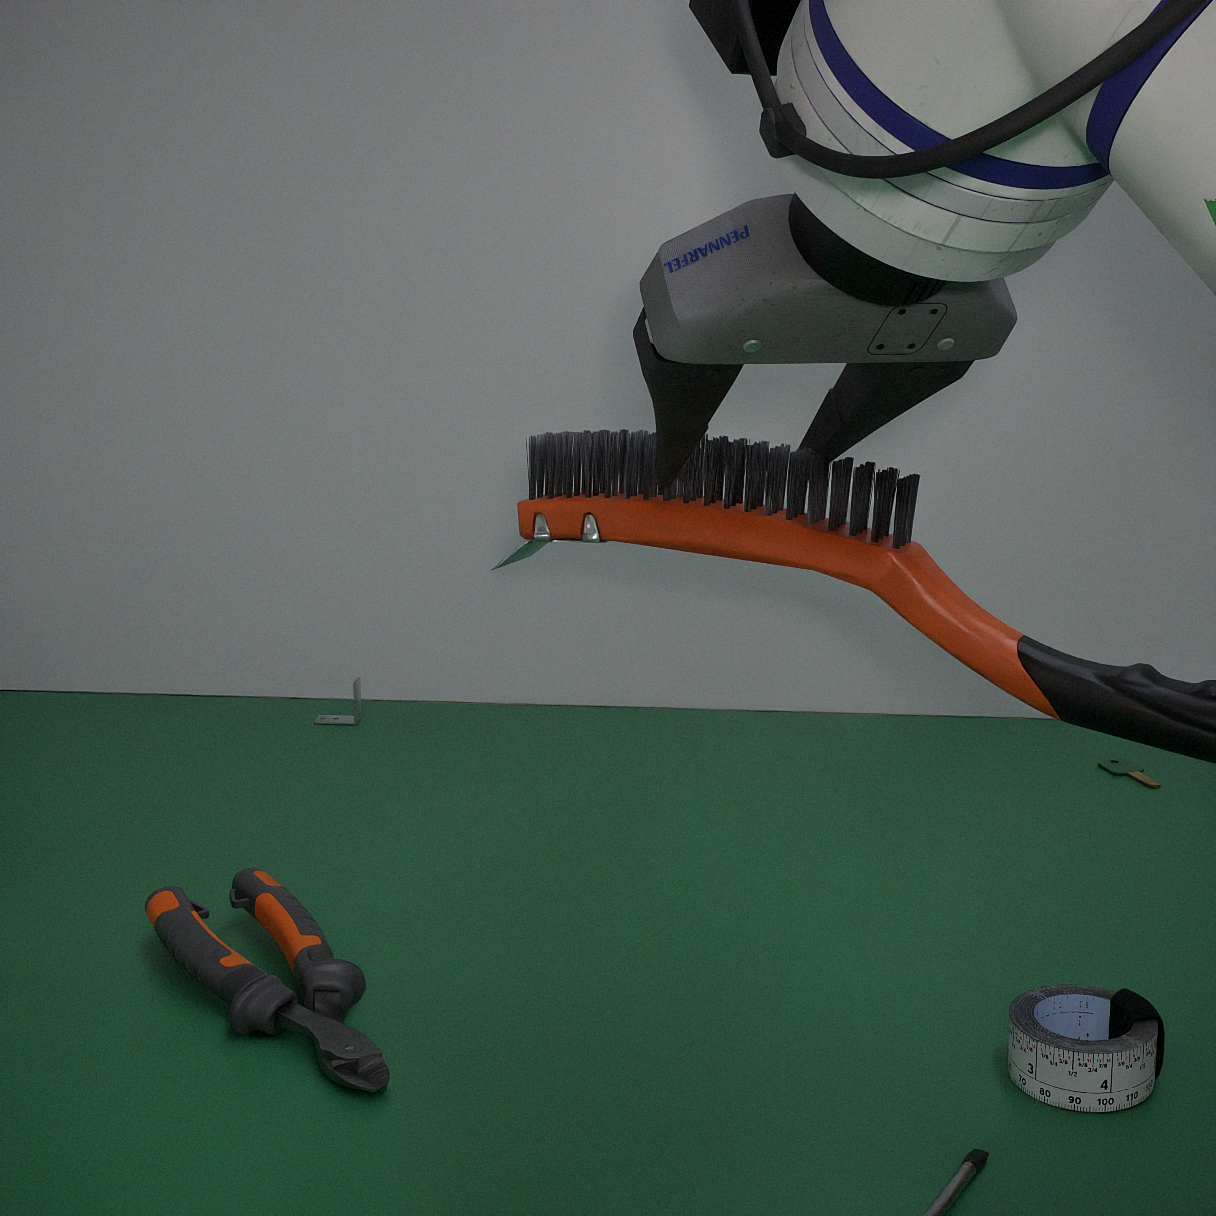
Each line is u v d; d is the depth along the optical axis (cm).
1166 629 116.0
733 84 109.4
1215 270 37.5
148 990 78.2
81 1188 63.0
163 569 120.2
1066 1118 68.0
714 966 80.9
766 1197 62.6
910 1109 68.6
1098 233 110.0
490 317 114.2
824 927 85.1
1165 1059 72.6
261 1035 74.2
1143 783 105.5
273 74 111.4
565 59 109.8
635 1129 67.0
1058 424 113.1
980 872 92.0
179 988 78.4
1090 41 37.1
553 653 119.6
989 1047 73.5
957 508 115.0
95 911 86.6
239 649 121.3
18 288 116.1
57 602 121.4
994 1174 64.2
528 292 113.6
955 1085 70.4
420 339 114.9
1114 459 113.4
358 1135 66.5
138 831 97.1
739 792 103.7
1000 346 56.7
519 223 112.5
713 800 102.4
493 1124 67.3
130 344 116.5
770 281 51.1
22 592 121.4
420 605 119.5
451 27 109.8
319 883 90.1
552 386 115.0
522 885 90.0
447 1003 77.1
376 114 111.5
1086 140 39.6
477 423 116.0
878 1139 66.4
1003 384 112.8
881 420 61.0
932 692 118.3
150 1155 65.1
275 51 111.0
